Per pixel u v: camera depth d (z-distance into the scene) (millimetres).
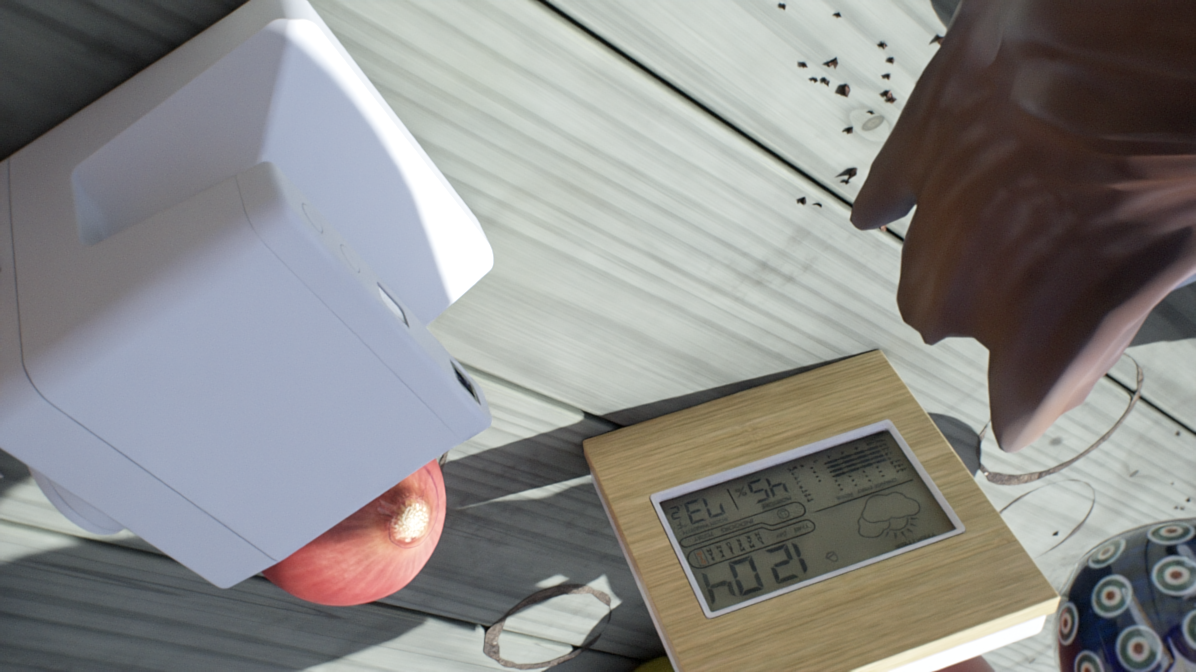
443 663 582
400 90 370
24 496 429
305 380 312
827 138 439
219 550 340
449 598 549
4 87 330
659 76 412
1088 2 57
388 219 355
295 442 324
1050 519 682
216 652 521
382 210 352
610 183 420
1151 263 74
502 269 430
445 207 375
